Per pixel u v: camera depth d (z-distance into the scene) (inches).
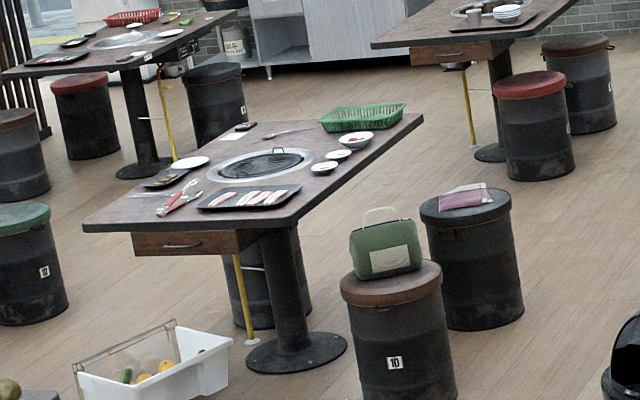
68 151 386.04
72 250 315.62
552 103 302.83
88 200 348.79
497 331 239.26
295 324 241.28
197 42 355.18
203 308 270.88
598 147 320.55
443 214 237.20
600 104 329.73
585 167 309.39
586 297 245.97
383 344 213.07
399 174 326.66
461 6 326.65
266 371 239.01
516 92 301.60
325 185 221.12
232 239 214.47
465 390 221.23
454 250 237.89
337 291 267.51
